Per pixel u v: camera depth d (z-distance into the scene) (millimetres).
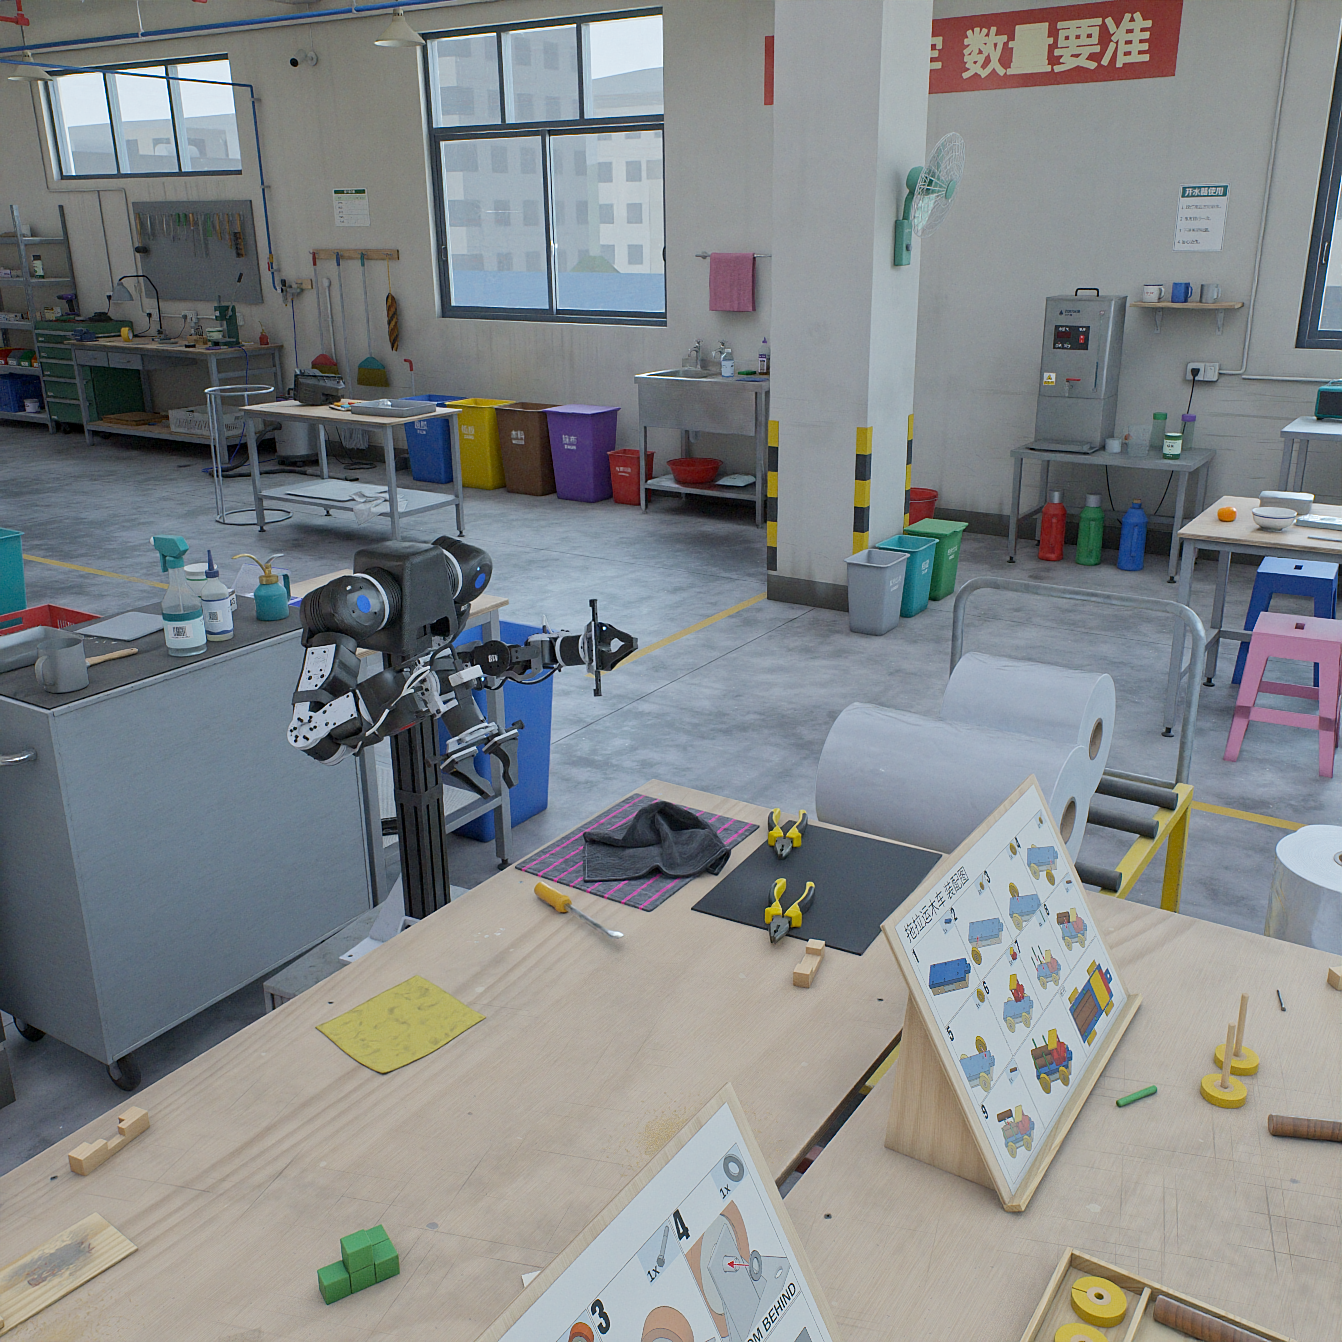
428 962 1802
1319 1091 1522
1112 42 6601
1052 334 6760
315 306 10144
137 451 10818
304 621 2085
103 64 10707
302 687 2024
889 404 6037
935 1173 1396
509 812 3733
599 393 8903
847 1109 2745
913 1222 1329
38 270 11486
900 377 6088
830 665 5462
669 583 6728
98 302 11575
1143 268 6807
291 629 2948
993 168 7080
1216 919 3467
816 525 6158
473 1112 1499
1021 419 7368
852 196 5625
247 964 2988
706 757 4542
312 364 10233
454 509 8526
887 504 6207
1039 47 6791
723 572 6925
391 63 9099
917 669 5400
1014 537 6989
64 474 9847
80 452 10790
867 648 5672
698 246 8182
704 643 5766
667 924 1890
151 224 10882
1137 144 6666
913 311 6085
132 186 10909
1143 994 1710
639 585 6698
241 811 2898
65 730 2510
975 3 6906
